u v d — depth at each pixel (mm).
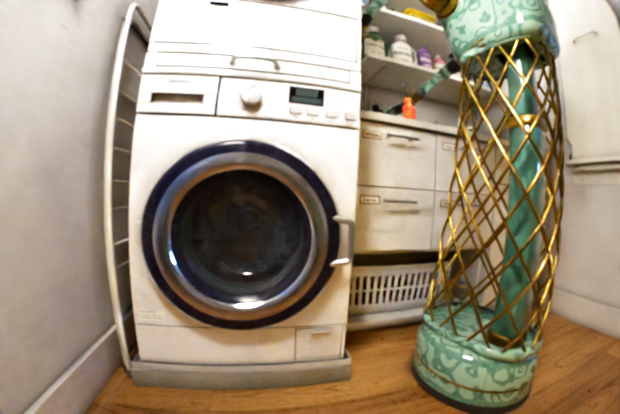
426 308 760
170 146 582
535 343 508
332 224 629
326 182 643
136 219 569
